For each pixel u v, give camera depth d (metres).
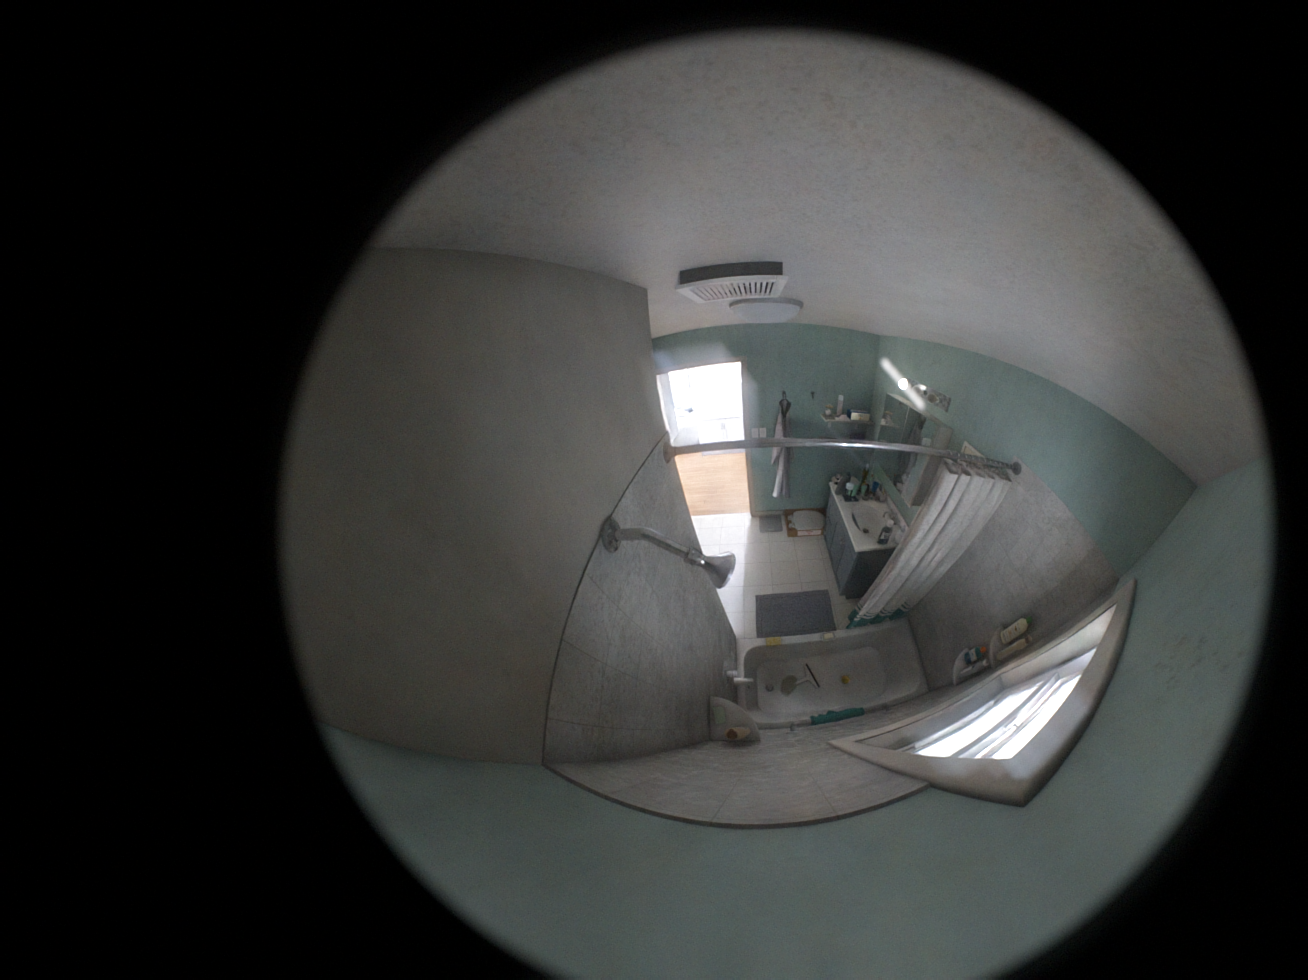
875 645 1.917
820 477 2.939
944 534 0.936
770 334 1.690
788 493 2.857
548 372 0.148
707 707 0.717
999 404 0.705
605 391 0.289
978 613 0.982
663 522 0.589
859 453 2.710
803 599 2.405
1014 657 0.570
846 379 2.049
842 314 0.890
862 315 0.811
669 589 0.593
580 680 0.192
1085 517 0.326
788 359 1.890
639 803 0.081
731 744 0.551
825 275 0.328
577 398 0.221
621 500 0.379
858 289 0.399
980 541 1.012
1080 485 0.338
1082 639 0.170
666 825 0.063
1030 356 0.286
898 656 1.690
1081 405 0.240
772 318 0.709
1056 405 0.366
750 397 2.158
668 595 0.580
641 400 0.431
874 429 2.278
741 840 0.059
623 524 0.386
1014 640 0.662
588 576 0.268
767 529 3.102
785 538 3.025
